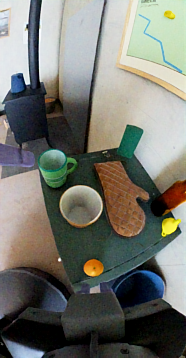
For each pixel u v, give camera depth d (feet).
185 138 1.007
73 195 1.101
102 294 0.195
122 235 1.123
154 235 1.196
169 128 1.162
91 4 0.829
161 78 0.932
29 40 1.638
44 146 4.558
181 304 1.037
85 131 3.474
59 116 5.947
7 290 1.316
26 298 1.326
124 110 1.803
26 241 2.653
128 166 1.722
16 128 3.290
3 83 4.392
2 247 2.404
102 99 2.304
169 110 1.072
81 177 1.522
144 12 0.453
